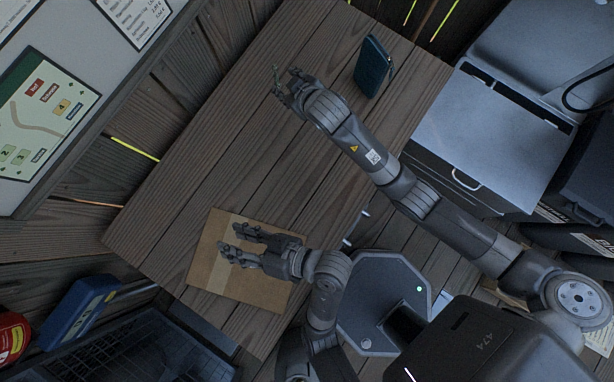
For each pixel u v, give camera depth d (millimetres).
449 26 1310
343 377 641
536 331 453
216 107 850
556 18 910
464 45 1348
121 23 509
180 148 832
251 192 815
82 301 791
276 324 765
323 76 865
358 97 856
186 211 806
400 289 1378
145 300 1524
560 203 1170
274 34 884
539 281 518
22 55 411
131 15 516
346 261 564
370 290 1377
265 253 601
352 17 893
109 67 542
